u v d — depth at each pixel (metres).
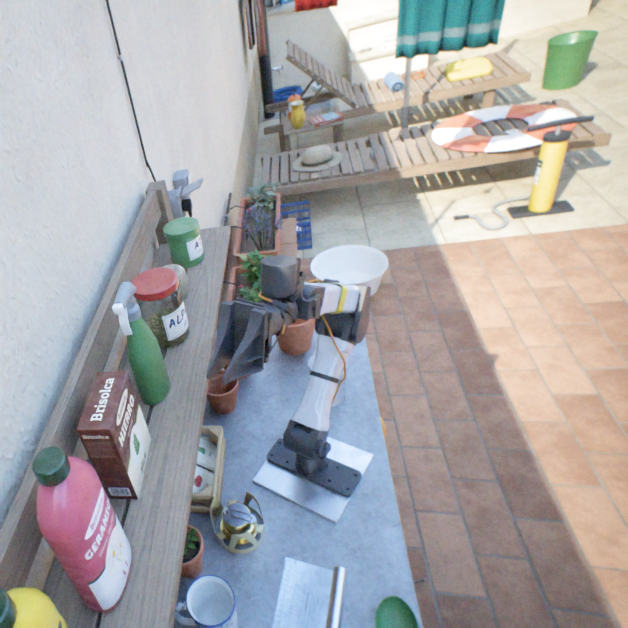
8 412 0.742
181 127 1.955
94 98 1.138
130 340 0.909
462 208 3.396
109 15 1.250
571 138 3.100
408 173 3.399
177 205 1.635
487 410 2.210
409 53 2.466
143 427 0.878
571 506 1.848
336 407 1.341
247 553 1.106
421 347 2.567
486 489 1.958
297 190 3.626
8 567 0.633
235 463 1.287
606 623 1.588
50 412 0.858
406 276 3.014
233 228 3.054
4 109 0.788
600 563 1.703
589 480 1.900
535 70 4.746
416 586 1.767
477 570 1.762
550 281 2.695
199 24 2.467
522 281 2.745
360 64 5.591
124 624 0.685
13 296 0.775
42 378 0.840
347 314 1.108
